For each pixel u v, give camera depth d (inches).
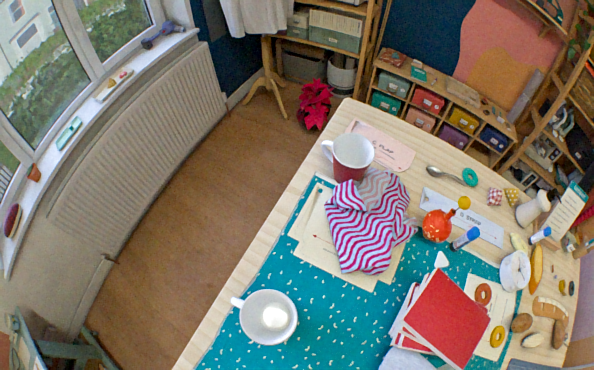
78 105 35.59
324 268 18.11
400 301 16.45
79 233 35.96
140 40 42.40
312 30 63.10
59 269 33.50
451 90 53.76
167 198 61.86
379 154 23.26
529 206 16.72
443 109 62.21
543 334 11.21
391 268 17.80
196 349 14.85
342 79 71.47
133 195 49.44
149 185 53.60
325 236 19.38
